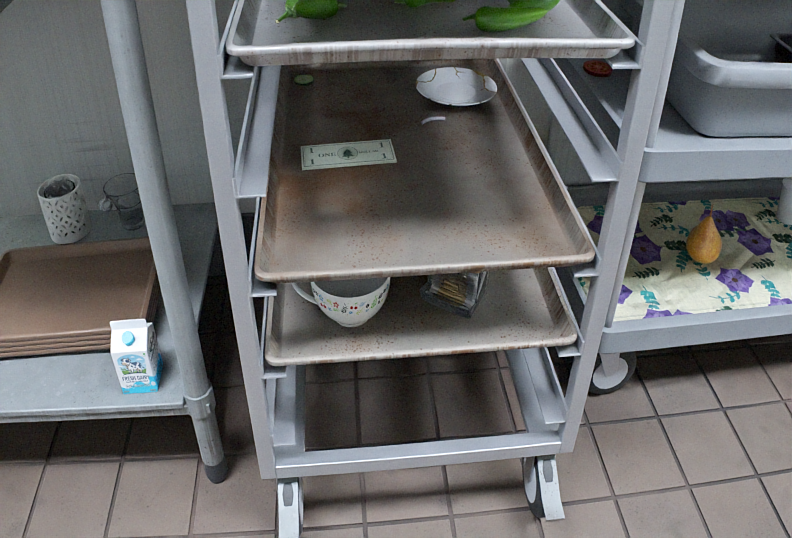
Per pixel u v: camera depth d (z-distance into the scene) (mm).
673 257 1385
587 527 1119
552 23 783
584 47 680
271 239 891
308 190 988
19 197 1460
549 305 1001
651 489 1174
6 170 1419
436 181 1011
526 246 892
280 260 863
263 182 759
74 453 1213
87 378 1078
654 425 1284
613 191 796
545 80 984
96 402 1041
